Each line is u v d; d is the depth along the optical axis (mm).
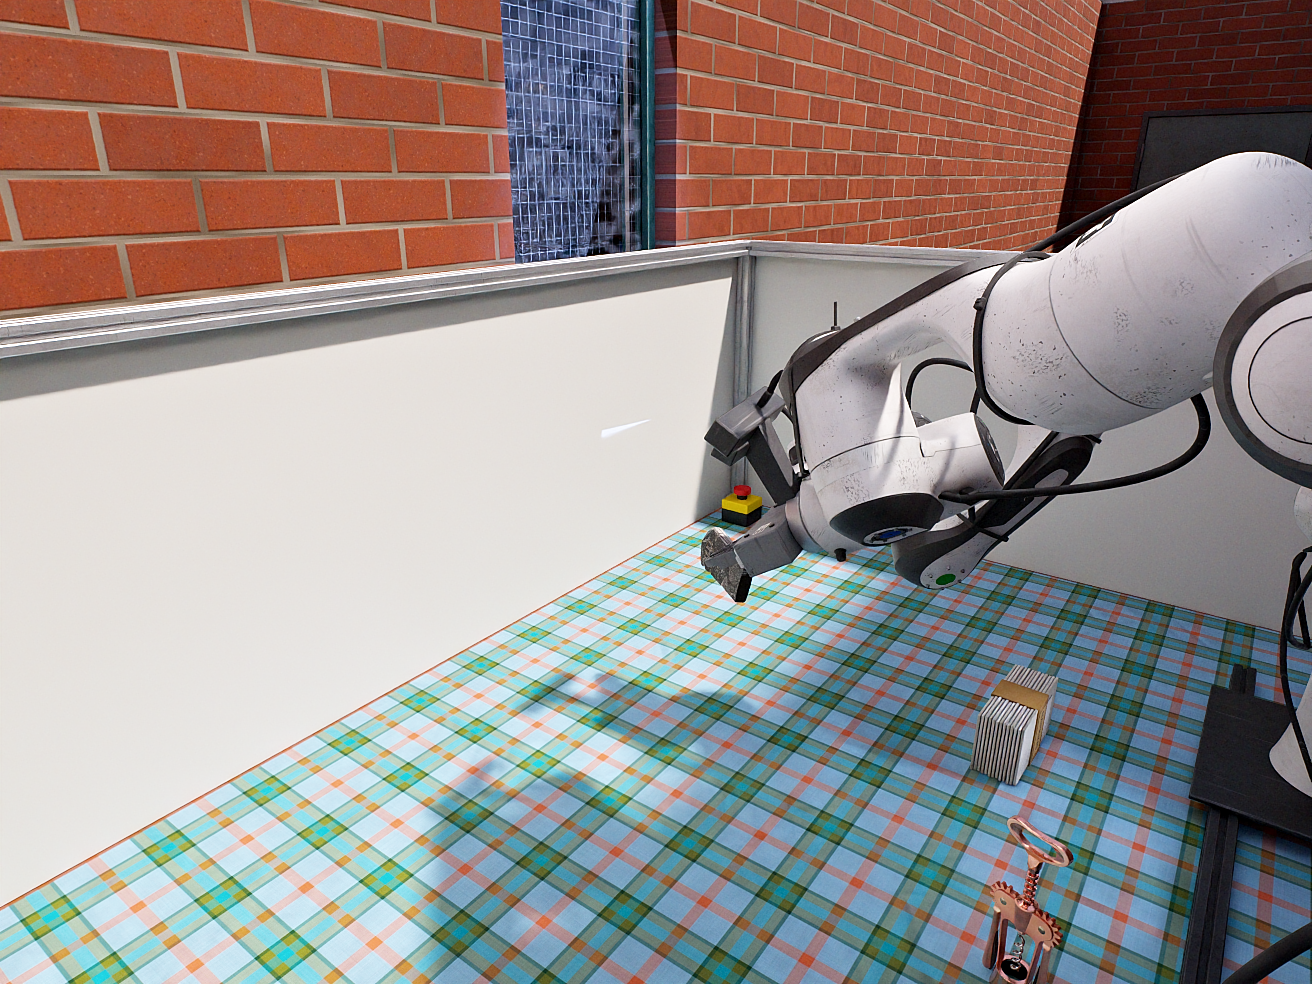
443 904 916
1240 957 851
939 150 3417
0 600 855
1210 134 5295
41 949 863
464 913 904
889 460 669
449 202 1442
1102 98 5560
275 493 1076
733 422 801
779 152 2344
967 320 540
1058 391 480
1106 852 984
